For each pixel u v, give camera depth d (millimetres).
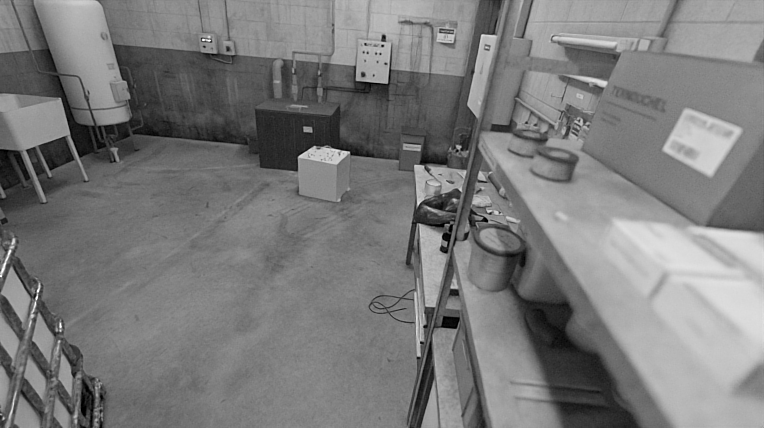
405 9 3942
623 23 1267
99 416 1492
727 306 281
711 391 254
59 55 3405
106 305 2159
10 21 3161
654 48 1053
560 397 608
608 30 1358
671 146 547
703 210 488
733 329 257
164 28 4197
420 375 1346
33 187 3368
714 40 885
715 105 480
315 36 4143
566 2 1738
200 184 3723
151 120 4809
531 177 609
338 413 1696
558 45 1688
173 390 1723
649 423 250
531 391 614
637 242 361
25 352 1030
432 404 1250
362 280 2579
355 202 3658
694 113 510
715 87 482
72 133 3939
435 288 1301
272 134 4009
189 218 3118
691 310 288
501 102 2346
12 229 2751
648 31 1132
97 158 4094
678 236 380
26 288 1222
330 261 2746
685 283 304
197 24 4153
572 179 618
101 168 3866
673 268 323
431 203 1778
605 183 615
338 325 2184
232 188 3703
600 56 1397
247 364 1888
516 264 817
